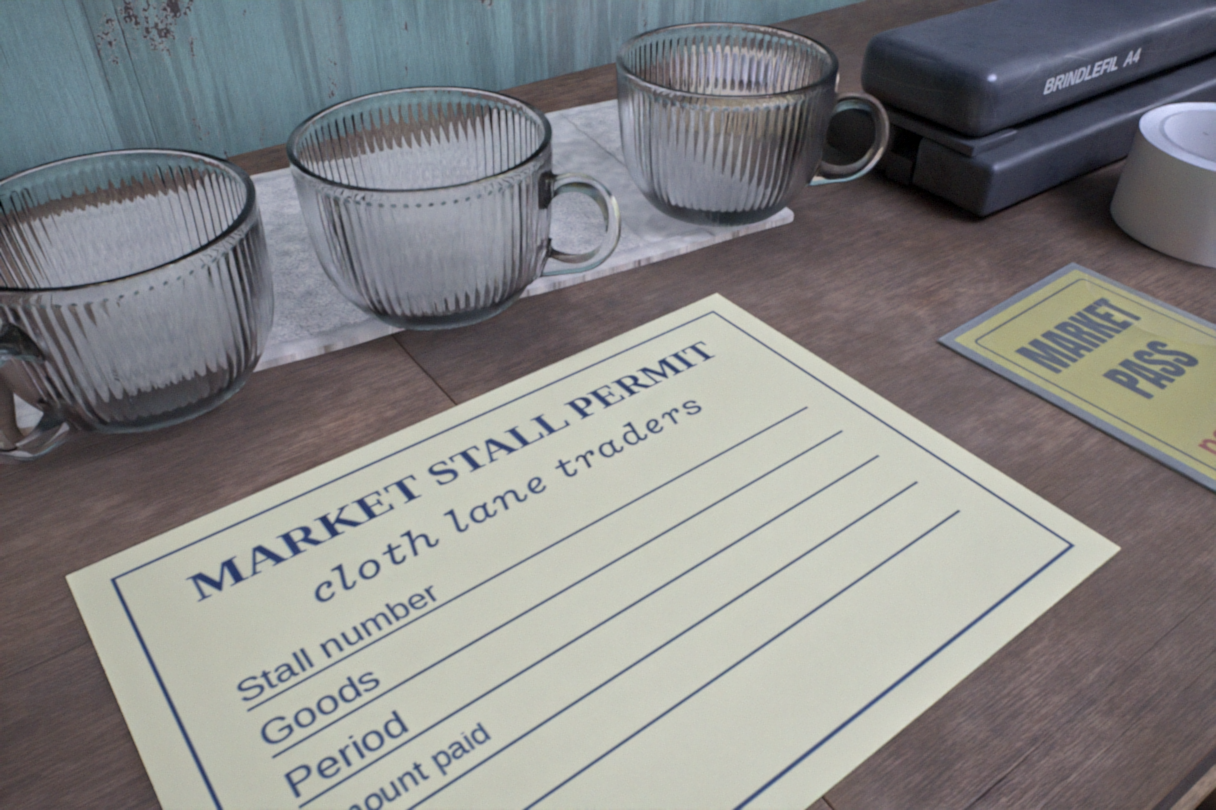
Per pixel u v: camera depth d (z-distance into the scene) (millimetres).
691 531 345
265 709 288
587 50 737
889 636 309
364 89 649
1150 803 266
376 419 396
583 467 371
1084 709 289
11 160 549
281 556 335
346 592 323
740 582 326
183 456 378
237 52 590
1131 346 433
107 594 322
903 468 371
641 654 303
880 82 543
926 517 350
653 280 481
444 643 306
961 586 325
